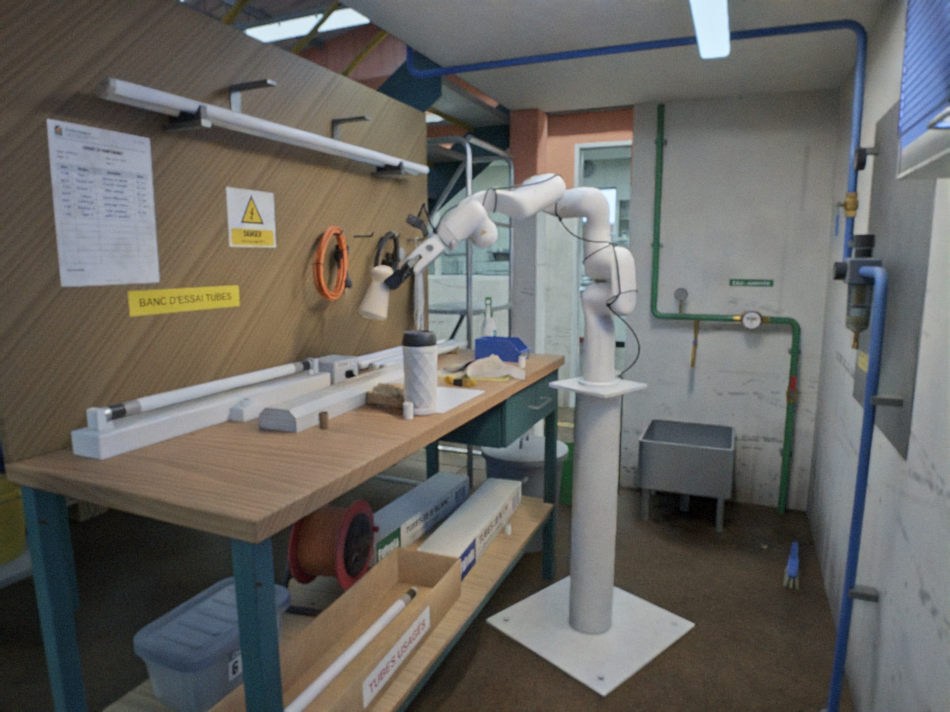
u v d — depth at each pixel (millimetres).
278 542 2647
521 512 2204
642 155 3024
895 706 1264
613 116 4630
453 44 2168
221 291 1440
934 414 1178
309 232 1723
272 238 1587
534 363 2050
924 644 1124
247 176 1492
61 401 1101
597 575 1938
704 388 3071
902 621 1275
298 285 1694
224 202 1431
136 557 2493
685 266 3022
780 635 1972
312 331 1763
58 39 1048
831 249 2695
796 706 1647
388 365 1816
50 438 1086
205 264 1391
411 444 1196
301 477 973
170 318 1312
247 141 1484
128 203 1201
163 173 1271
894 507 1414
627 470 3289
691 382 3092
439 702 1680
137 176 1215
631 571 2403
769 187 2823
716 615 2094
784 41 2099
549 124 4829
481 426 1754
